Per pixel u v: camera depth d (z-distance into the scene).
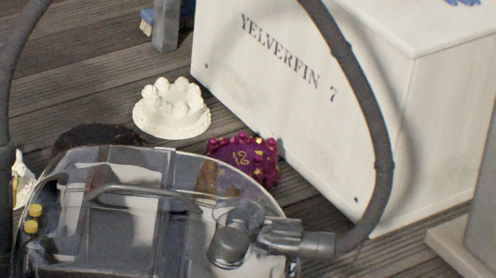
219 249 2.044
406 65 2.353
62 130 2.930
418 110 2.444
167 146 2.893
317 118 2.685
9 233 2.218
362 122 2.541
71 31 3.282
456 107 2.508
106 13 3.362
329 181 2.721
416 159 2.548
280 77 2.765
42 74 3.114
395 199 2.599
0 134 2.063
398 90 2.400
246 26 2.824
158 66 3.160
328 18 1.903
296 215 2.707
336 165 2.676
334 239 2.144
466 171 2.682
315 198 2.755
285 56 2.720
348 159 2.628
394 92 2.413
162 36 3.172
